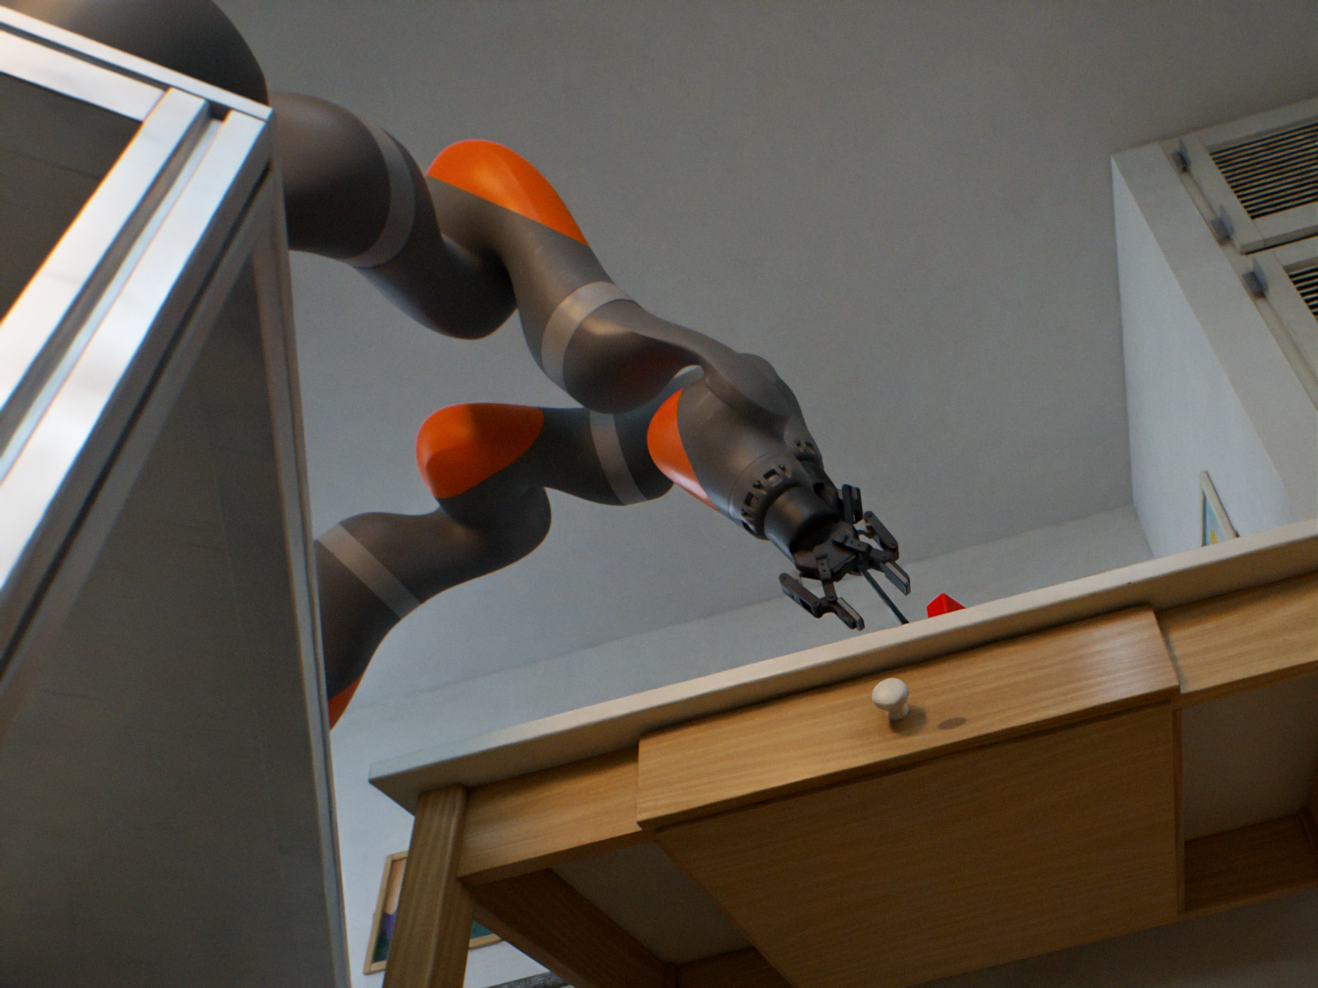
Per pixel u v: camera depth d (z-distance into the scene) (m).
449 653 3.305
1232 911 1.272
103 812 0.874
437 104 2.052
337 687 1.287
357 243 0.942
